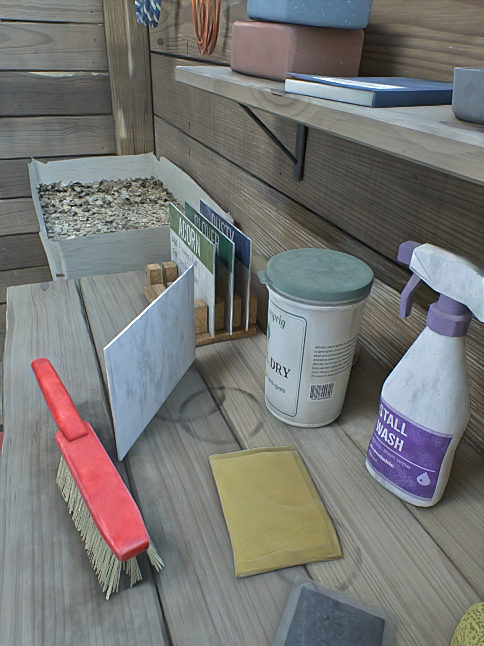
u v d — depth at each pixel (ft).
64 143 5.774
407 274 2.100
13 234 6.068
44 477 1.667
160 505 1.585
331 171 2.506
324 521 1.518
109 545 1.266
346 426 1.943
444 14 1.690
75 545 1.452
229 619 1.283
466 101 1.071
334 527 1.514
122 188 5.079
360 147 2.250
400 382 1.486
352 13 1.704
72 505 1.529
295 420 1.896
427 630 1.277
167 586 1.354
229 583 1.368
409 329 2.138
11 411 1.948
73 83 5.514
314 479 1.702
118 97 5.613
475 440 1.883
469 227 1.743
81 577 1.367
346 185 2.403
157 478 1.681
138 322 1.661
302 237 2.908
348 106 1.272
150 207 4.675
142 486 1.649
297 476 1.675
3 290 6.354
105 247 3.368
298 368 1.766
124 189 5.085
